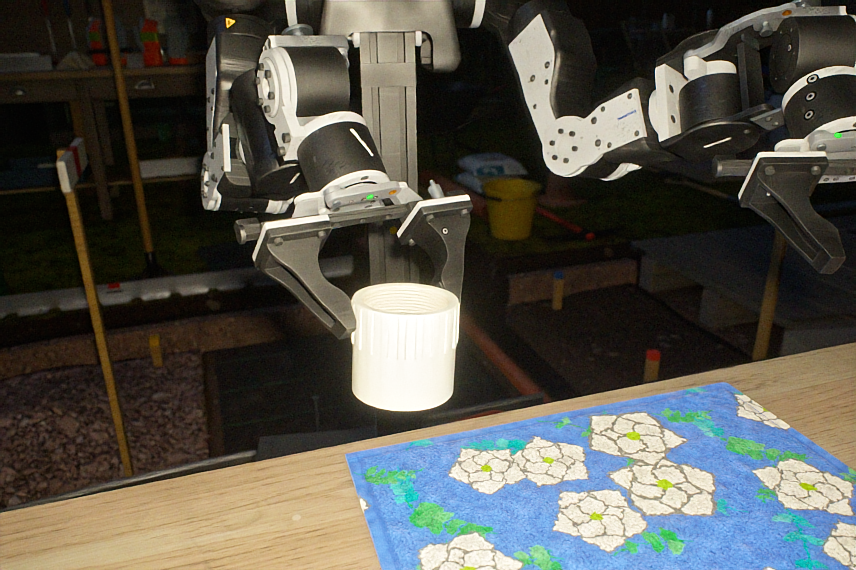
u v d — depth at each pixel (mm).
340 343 3002
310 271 436
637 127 611
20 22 4211
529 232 3706
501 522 429
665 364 2718
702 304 3132
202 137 6214
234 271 3089
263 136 559
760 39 576
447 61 731
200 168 4384
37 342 2762
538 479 467
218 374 2758
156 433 2321
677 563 395
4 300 2833
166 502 456
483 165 4489
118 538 425
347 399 2567
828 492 451
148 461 2186
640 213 4087
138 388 2589
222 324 2950
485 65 11192
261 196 659
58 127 6826
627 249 3645
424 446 505
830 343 2237
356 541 420
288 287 449
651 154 622
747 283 3053
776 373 605
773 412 547
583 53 713
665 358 2753
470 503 445
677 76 624
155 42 3968
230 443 2314
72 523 438
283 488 468
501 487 460
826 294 2924
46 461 2095
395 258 837
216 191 654
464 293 3918
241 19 694
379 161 485
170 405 2510
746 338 2994
